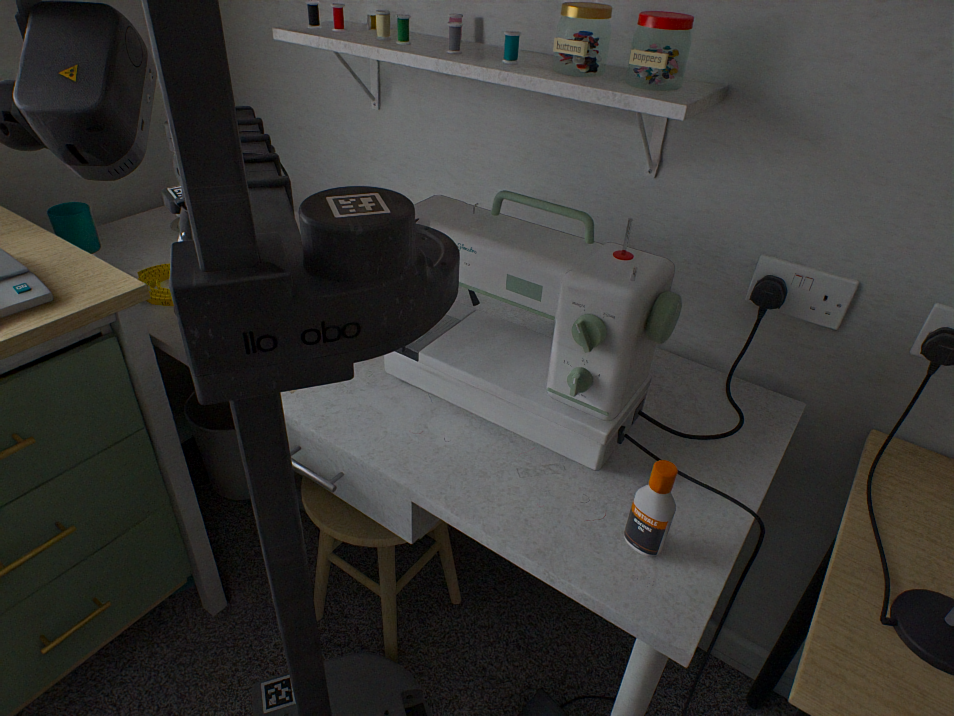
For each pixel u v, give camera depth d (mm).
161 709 1331
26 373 952
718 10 908
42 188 1410
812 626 737
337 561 1365
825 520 1171
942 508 887
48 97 415
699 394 1078
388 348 489
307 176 1586
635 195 1105
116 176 467
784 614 1324
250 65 1527
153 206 1637
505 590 1601
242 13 1465
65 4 434
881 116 852
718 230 1048
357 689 1223
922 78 810
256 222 583
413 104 1296
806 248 981
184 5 335
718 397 1074
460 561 1667
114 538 1199
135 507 1207
